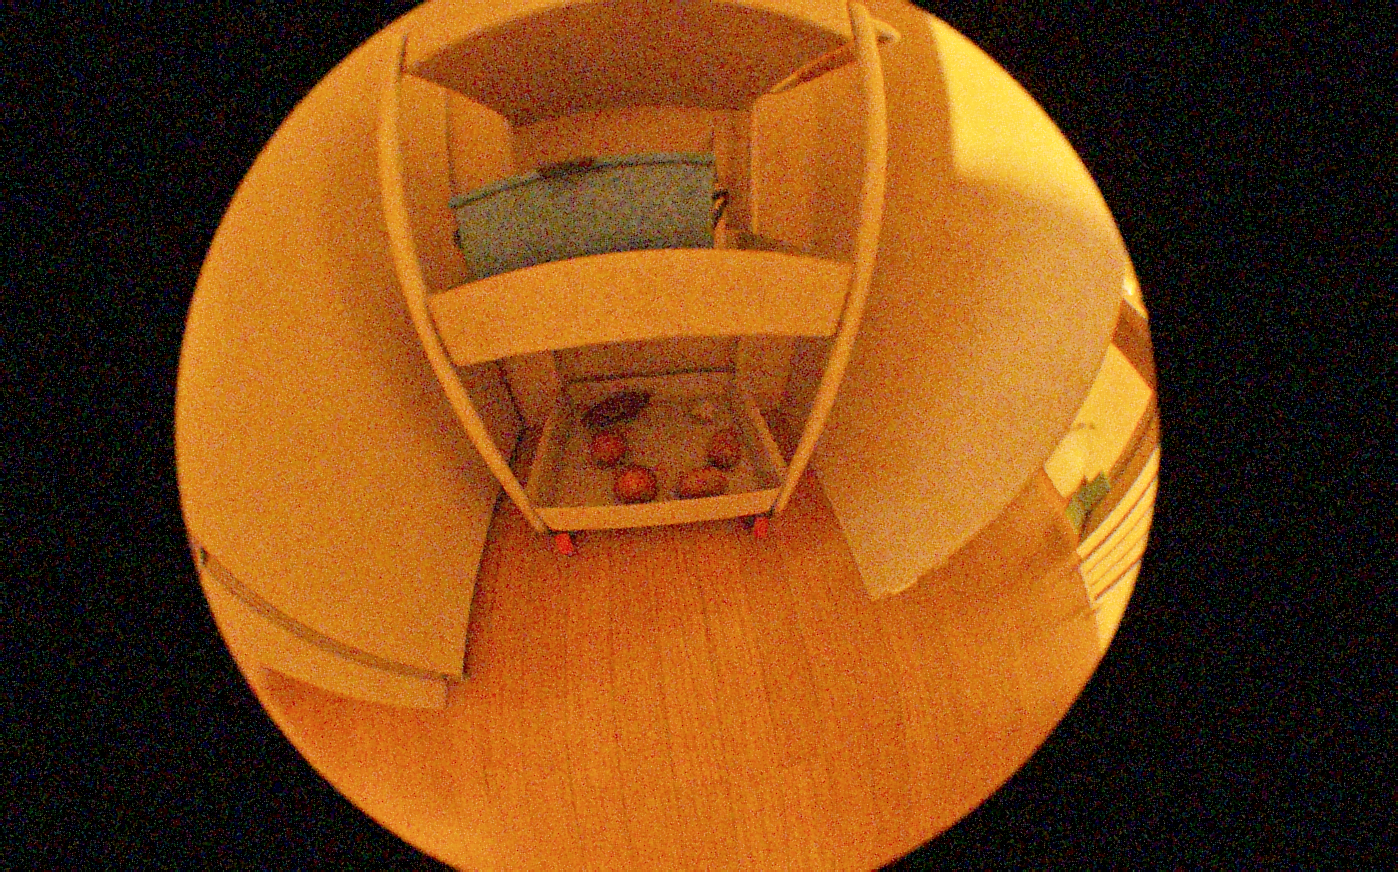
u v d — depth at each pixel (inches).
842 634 12.90
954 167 3.96
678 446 22.13
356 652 3.96
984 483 6.92
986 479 6.82
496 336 8.07
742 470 20.11
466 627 12.25
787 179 14.71
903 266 10.15
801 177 14.46
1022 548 11.64
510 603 15.32
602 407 23.63
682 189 6.39
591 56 3.83
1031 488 16.17
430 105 4.73
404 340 10.67
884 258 11.37
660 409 25.59
